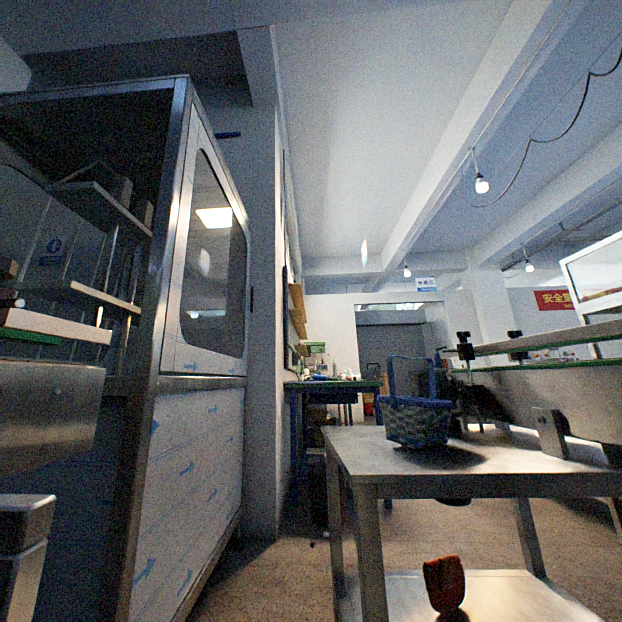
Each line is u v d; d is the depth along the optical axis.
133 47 2.618
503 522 1.816
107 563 0.639
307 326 6.720
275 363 1.952
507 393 0.838
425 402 0.762
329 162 4.037
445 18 2.441
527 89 3.053
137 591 0.692
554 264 6.604
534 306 6.409
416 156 3.951
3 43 2.141
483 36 2.573
